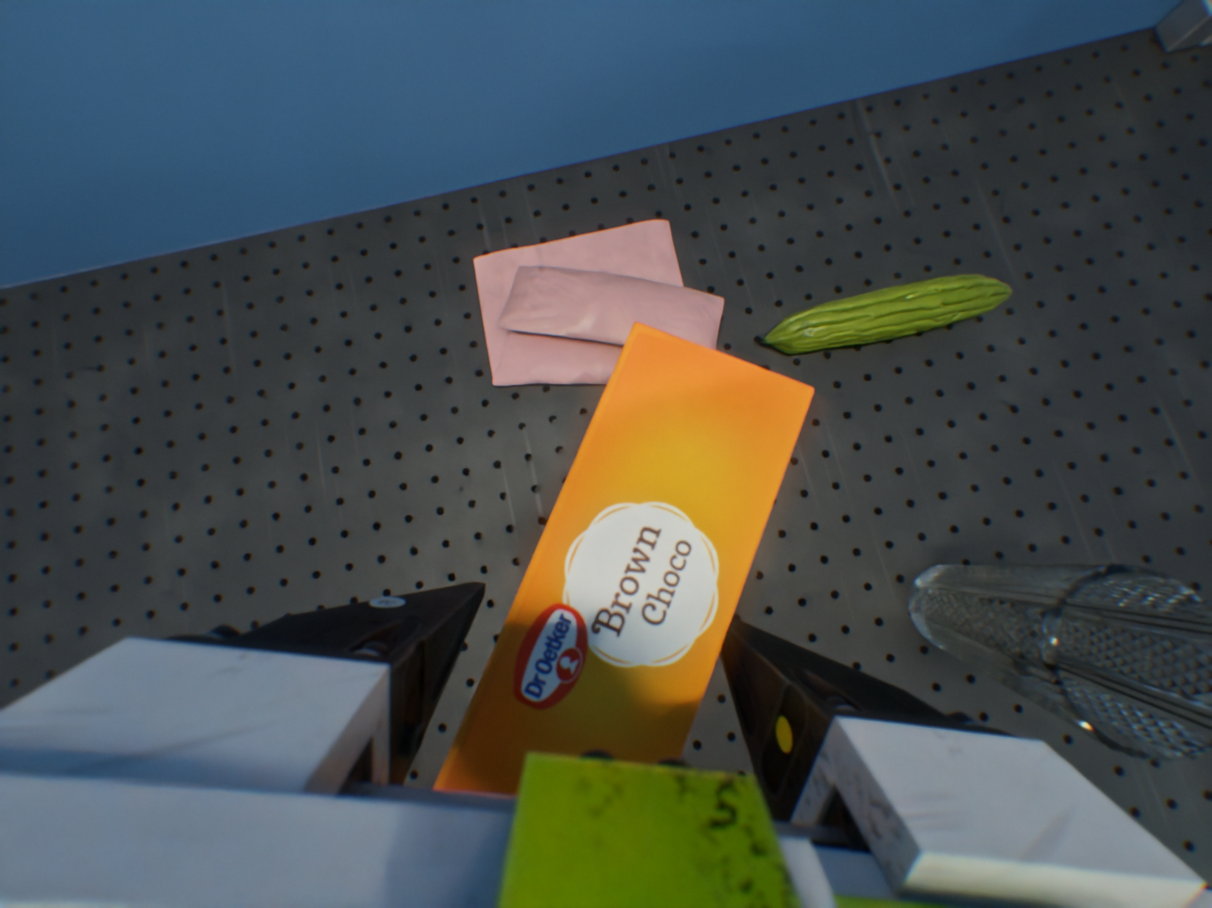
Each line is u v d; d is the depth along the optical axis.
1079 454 0.290
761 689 0.097
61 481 0.302
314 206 0.314
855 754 0.065
